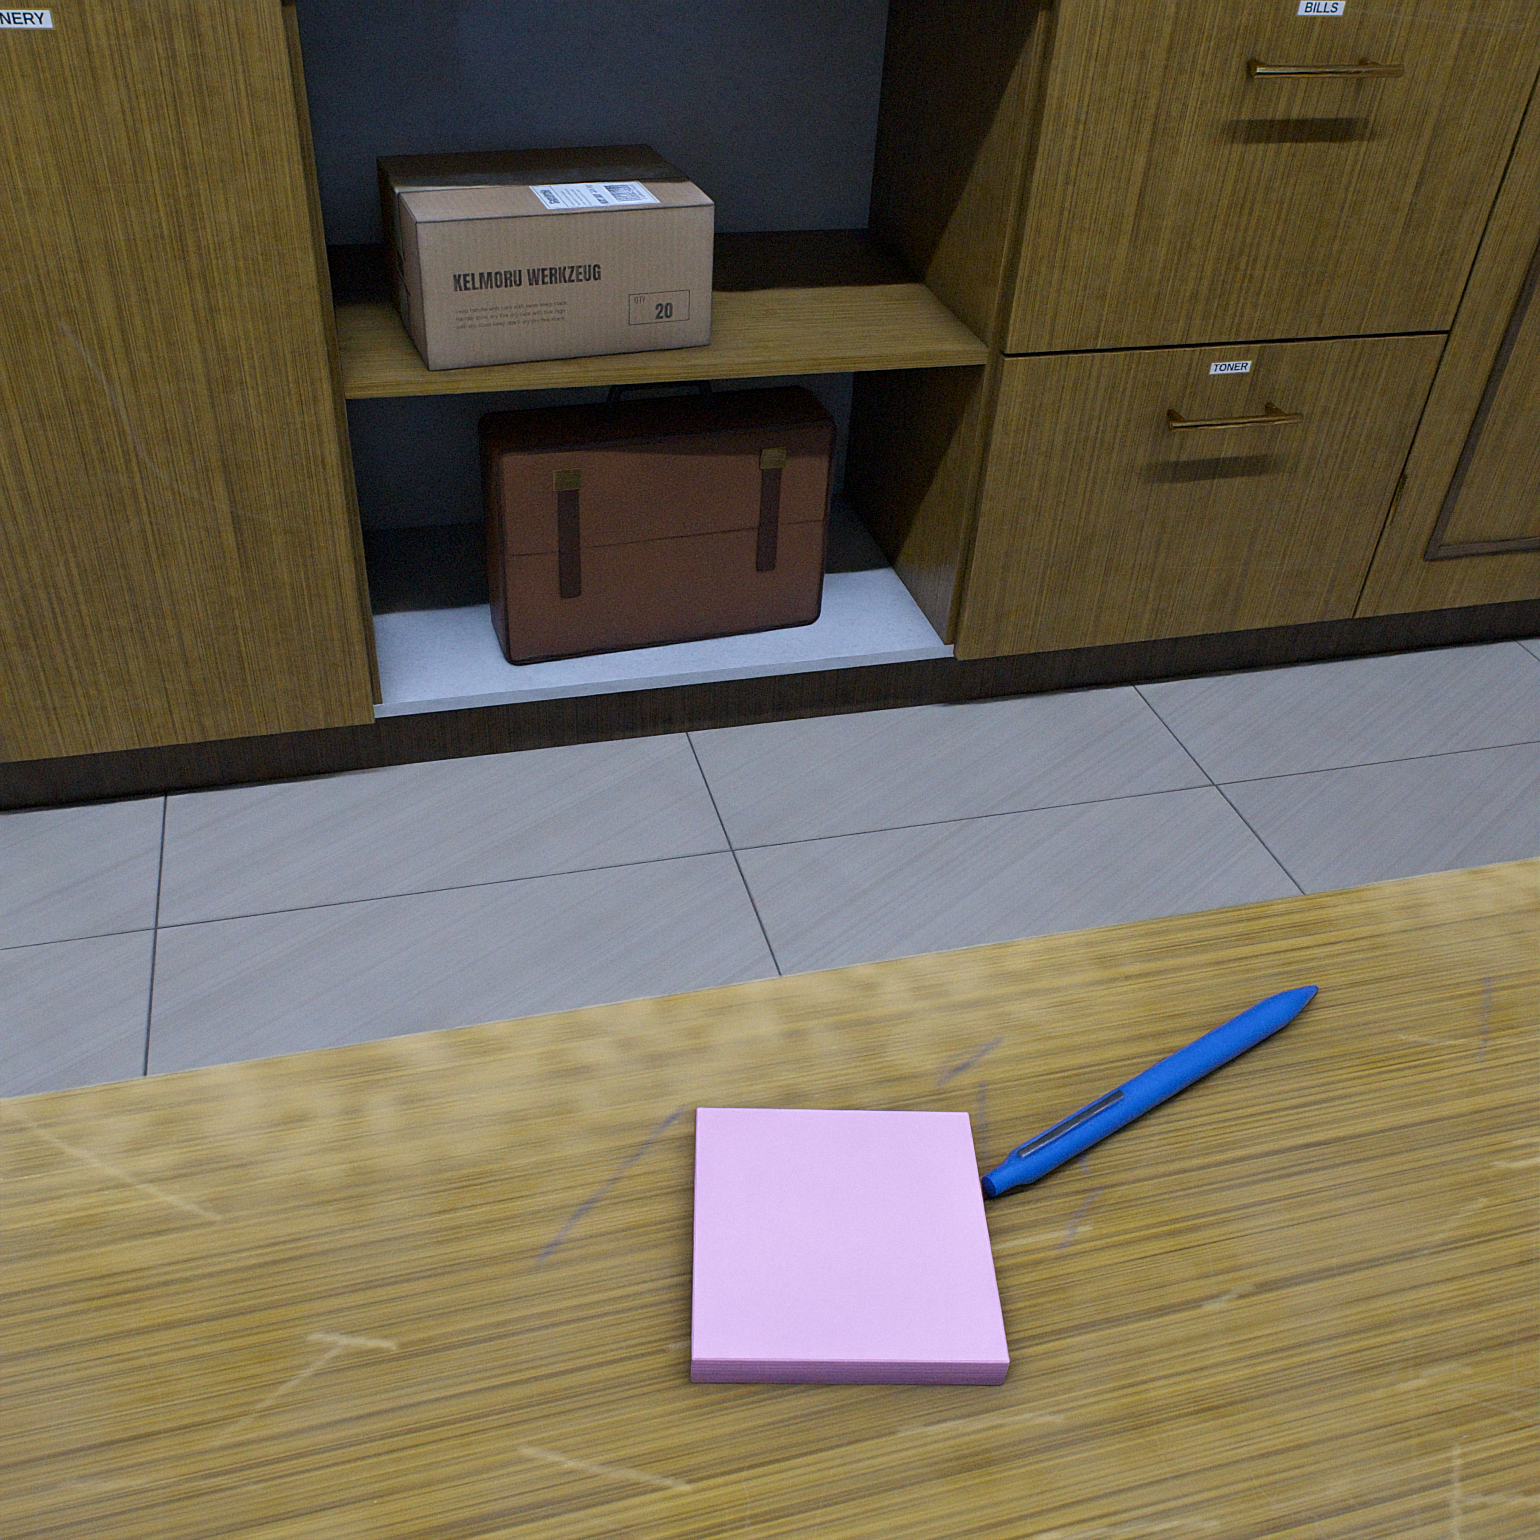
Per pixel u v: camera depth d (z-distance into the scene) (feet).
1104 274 5.166
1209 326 5.404
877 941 5.193
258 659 5.190
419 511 6.561
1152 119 4.875
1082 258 5.107
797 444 5.568
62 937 4.993
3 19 3.877
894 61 5.818
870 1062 1.441
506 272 4.748
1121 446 5.617
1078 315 5.235
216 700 5.242
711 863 5.475
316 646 5.219
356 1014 4.787
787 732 6.167
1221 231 5.186
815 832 5.653
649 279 4.937
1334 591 6.356
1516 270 5.614
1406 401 5.847
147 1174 1.293
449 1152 1.329
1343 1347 1.221
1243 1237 1.302
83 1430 1.108
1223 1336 1.223
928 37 5.473
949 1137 1.331
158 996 4.804
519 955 5.040
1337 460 5.933
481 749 5.902
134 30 3.971
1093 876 5.535
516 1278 1.230
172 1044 4.646
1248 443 5.766
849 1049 1.453
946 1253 1.234
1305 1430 1.161
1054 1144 1.333
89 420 4.549
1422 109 5.111
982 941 5.221
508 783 5.790
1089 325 5.270
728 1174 1.285
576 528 5.461
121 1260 1.224
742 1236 1.236
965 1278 1.215
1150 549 5.952
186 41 4.017
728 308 5.465
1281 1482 1.126
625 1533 1.069
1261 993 1.545
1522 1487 1.133
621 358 5.030
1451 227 5.425
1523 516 6.386
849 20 5.804
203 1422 1.118
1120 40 4.690
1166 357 5.434
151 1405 1.127
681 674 5.781
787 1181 1.283
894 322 5.442
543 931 5.140
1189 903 5.442
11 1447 1.095
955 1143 1.326
